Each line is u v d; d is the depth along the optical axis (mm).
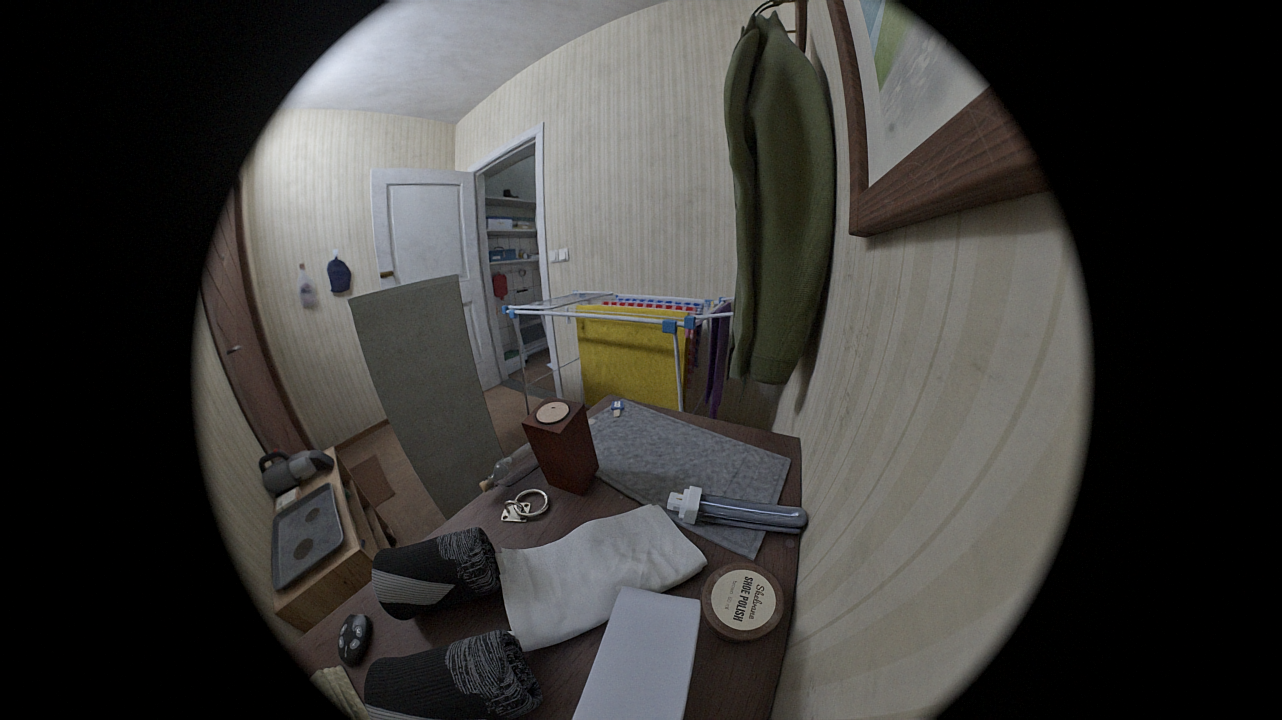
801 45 264
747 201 329
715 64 722
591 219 1362
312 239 873
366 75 501
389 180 1076
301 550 250
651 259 1306
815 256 334
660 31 704
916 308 107
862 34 64
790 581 195
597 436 433
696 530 265
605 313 1028
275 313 748
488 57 840
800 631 134
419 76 757
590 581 198
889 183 96
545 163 1332
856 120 122
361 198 1104
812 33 192
